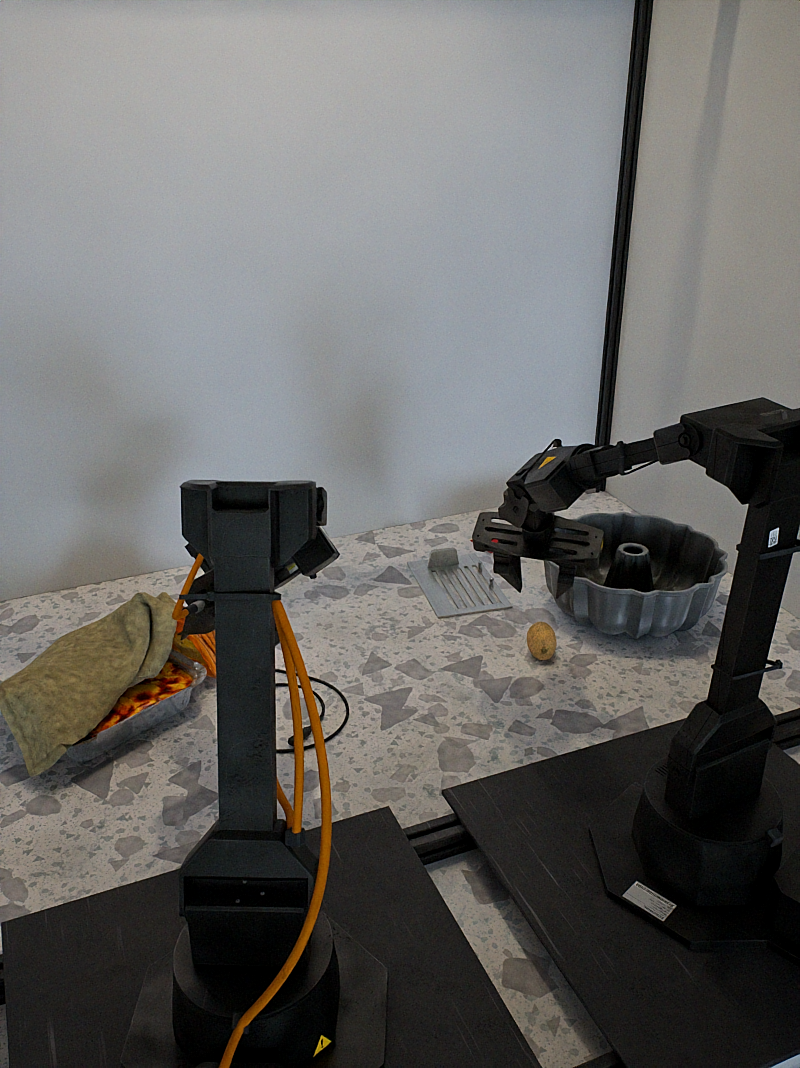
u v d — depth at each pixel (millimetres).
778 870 869
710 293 1468
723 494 1521
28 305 1325
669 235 1532
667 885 907
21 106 1228
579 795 1034
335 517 1647
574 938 869
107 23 1228
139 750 1162
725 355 1462
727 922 874
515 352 1652
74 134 1263
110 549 1513
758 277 1372
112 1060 770
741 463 743
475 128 1466
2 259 1290
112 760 1146
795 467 744
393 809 1069
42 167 1264
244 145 1349
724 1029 790
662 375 1609
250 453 1539
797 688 1265
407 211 1478
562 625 1405
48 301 1332
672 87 1468
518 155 1510
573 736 1179
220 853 722
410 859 954
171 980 824
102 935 877
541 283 1618
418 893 916
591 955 853
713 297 1464
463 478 1716
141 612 1232
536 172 1534
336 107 1376
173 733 1190
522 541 1147
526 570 1554
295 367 1509
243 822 724
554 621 1415
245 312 1444
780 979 832
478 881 976
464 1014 803
